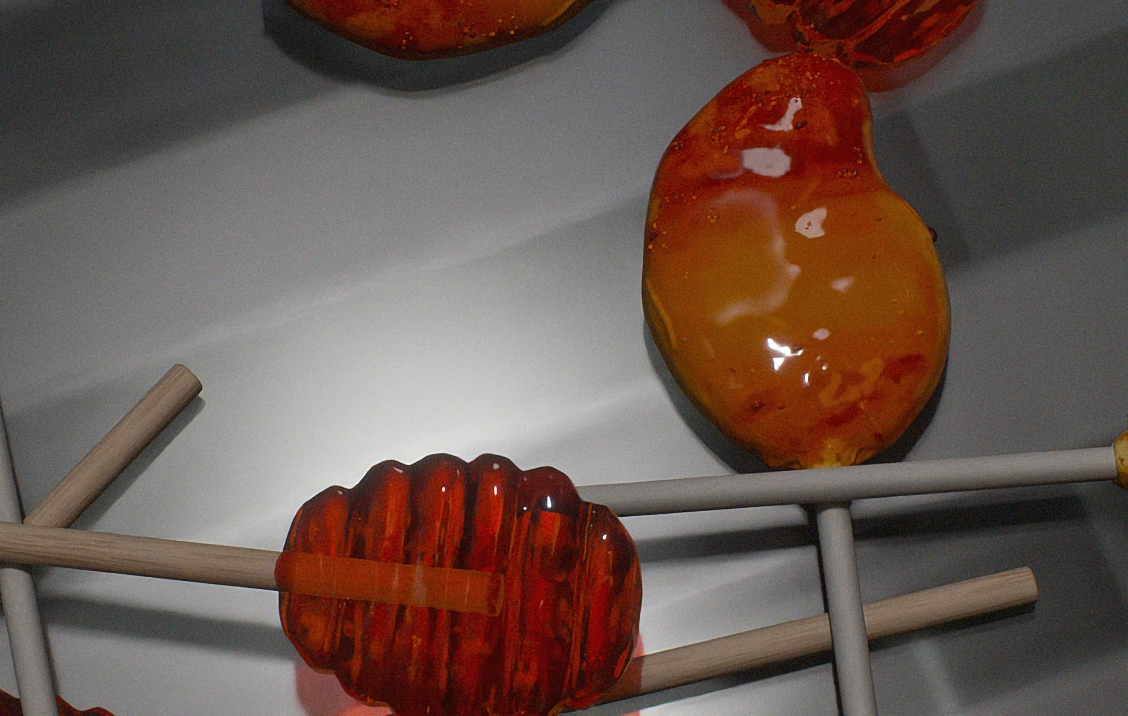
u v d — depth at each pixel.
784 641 0.343
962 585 0.346
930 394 0.350
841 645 0.340
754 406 0.345
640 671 0.341
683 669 0.342
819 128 0.355
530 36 0.367
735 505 0.342
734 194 0.352
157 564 0.335
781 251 0.350
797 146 0.354
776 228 0.350
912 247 0.351
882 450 0.348
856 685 0.338
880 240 0.350
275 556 0.334
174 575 0.335
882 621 0.344
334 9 0.359
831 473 0.342
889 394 0.346
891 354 0.346
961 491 0.344
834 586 0.342
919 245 0.352
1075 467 0.343
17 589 0.338
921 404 0.349
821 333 0.346
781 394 0.345
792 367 0.345
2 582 0.339
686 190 0.353
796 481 0.342
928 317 0.349
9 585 0.338
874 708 0.338
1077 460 0.344
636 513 0.341
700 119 0.357
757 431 0.346
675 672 0.342
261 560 0.333
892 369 0.346
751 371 0.346
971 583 0.346
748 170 0.353
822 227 0.350
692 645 0.343
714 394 0.347
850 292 0.348
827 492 0.342
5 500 0.343
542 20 0.364
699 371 0.348
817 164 0.353
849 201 0.352
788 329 0.347
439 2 0.360
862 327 0.347
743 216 0.351
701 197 0.353
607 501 0.340
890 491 0.343
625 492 0.340
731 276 0.349
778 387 0.345
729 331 0.347
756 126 0.355
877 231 0.351
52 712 0.332
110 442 0.351
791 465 0.347
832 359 0.345
